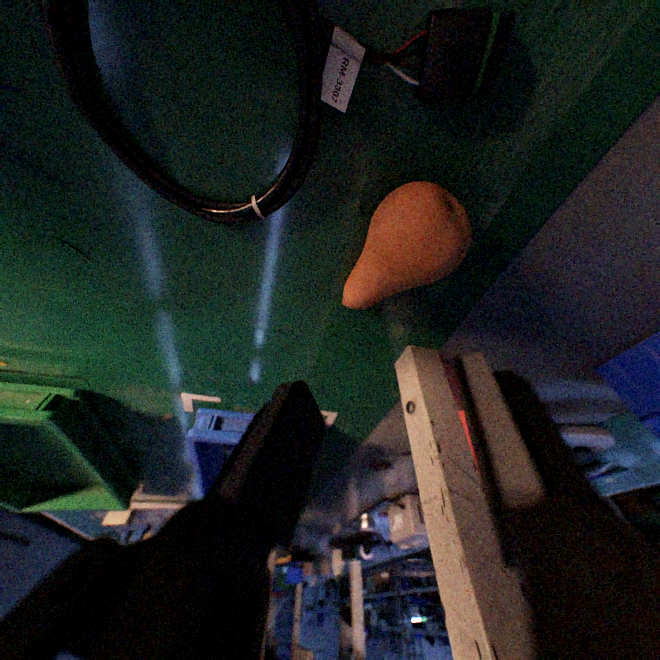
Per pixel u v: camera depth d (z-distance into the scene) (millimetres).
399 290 207
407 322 296
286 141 179
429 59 145
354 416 437
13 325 286
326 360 337
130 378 354
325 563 1614
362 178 195
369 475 637
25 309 272
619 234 232
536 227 224
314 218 215
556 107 172
